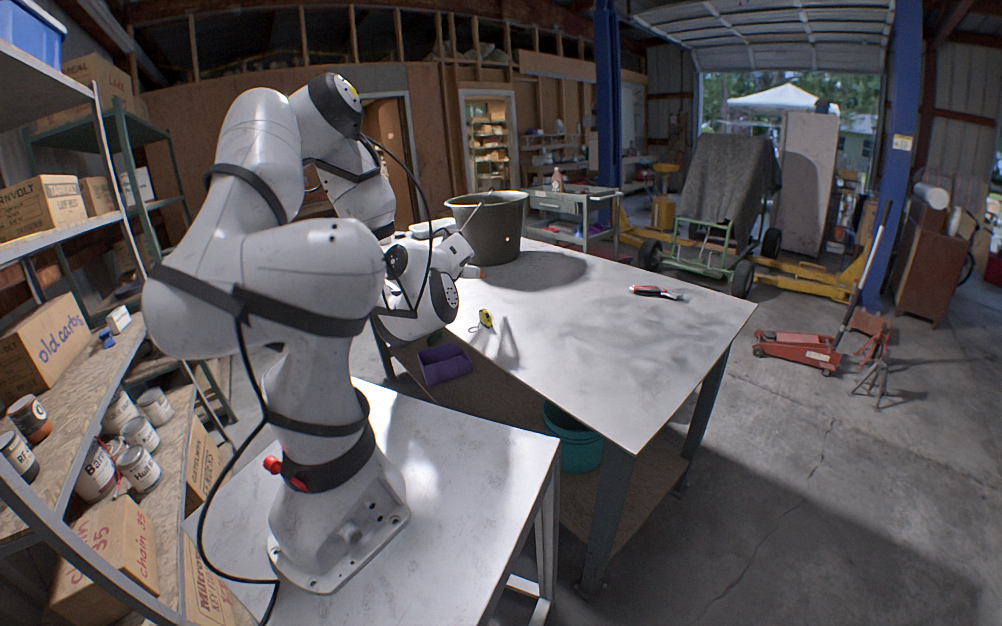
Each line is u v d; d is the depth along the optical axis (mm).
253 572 311
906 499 863
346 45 5864
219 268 240
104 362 657
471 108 8221
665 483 1045
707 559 939
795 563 831
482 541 379
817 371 1710
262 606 274
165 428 944
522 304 973
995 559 462
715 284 2945
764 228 4652
